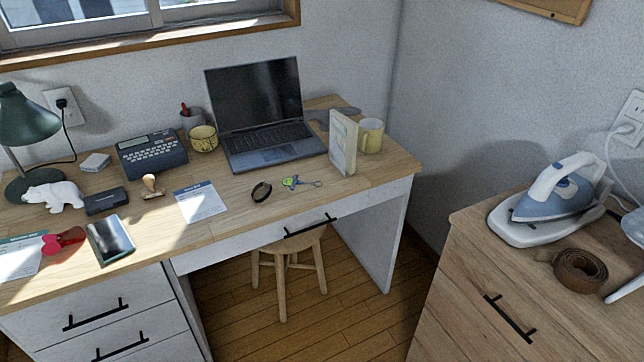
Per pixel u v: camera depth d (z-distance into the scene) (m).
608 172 0.920
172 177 1.076
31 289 0.783
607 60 0.847
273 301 1.568
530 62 1.017
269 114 1.254
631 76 0.814
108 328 0.933
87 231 0.912
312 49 1.346
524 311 0.738
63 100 1.054
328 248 1.792
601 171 0.759
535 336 0.732
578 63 0.906
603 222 0.833
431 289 1.025
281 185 1.051
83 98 1.093
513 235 0.763
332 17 1.308
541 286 0.701
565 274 0.691
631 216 0.553
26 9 0.986
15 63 0.960
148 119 1.220
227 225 0.931
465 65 1.222
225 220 0.944
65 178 1.058
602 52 0.852
